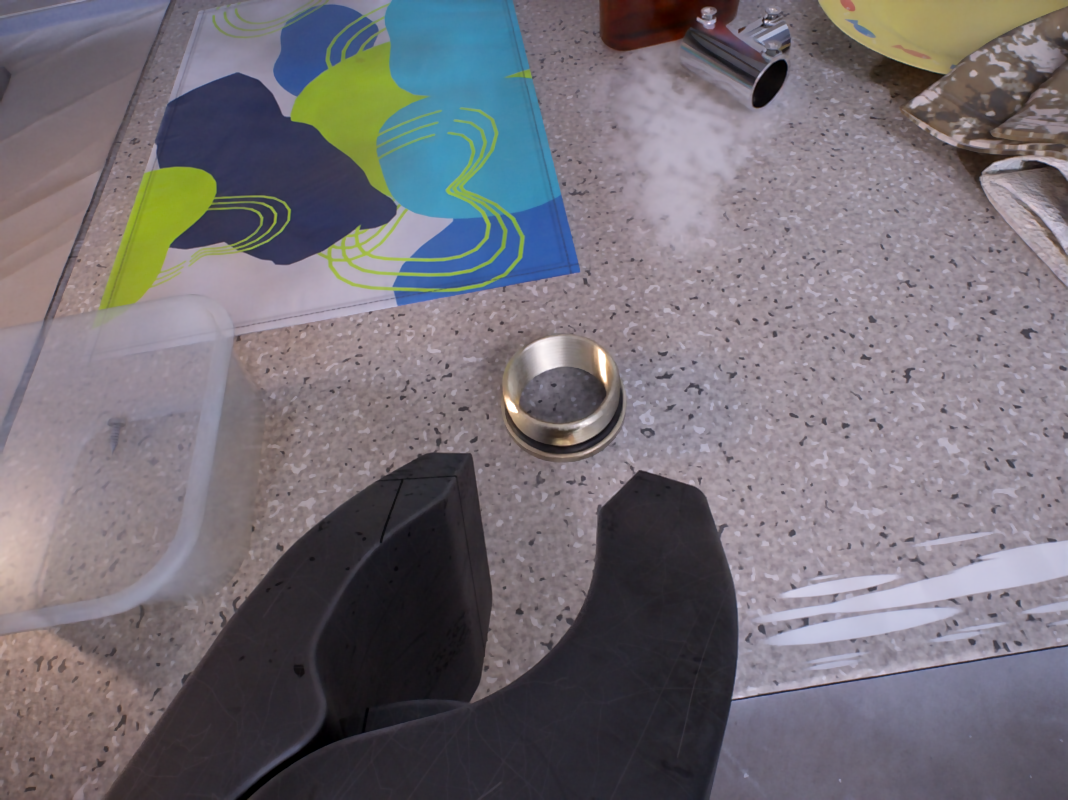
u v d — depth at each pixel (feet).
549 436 0.690
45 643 0.691
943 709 3.012
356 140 1.134
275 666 0.263
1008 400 0.706
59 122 1.297
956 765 2.887
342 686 0.303
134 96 1.332
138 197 1.122
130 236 1.063
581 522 0.690
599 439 0.719
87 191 1.149
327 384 0.840
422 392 0.813
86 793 0.603
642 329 0.825
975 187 0.889
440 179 1.043
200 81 1.323
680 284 0.859
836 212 0.896
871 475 0.678
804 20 1.173
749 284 0.844
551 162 1.031
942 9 1.108
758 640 0.603
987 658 0.627
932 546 0.630
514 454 0.747
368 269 0.946
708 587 0.300
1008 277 0.797
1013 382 0.717
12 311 0.993
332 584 0.307
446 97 1.174
